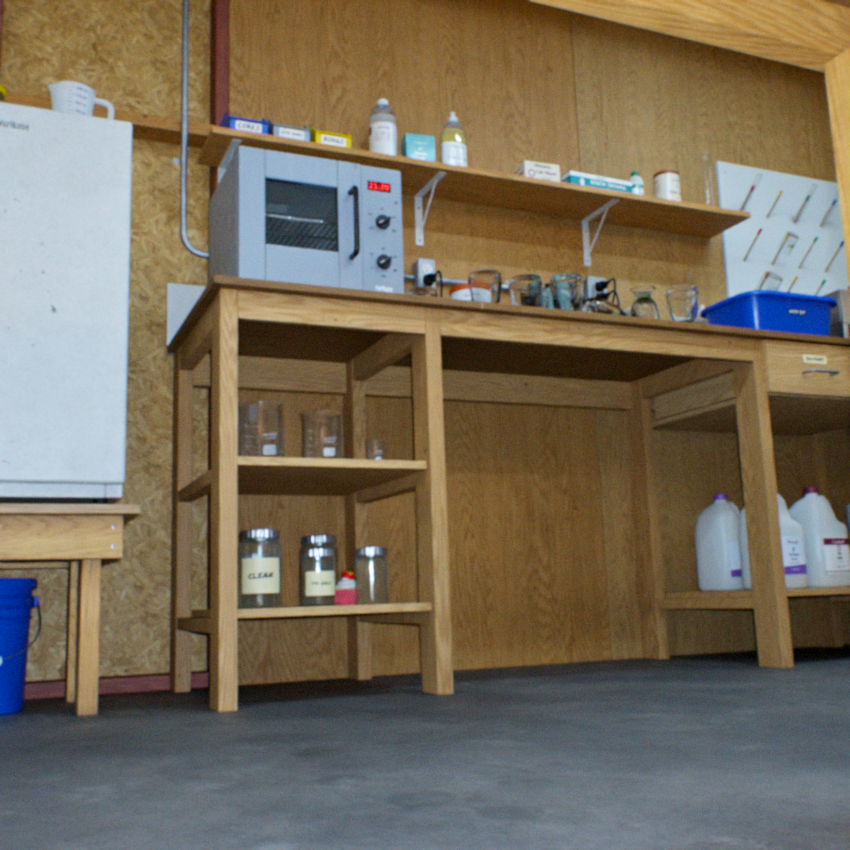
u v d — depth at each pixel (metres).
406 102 3.085
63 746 1.535
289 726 1.687
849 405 2.880
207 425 2.743
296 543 2.695
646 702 1.866
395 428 2.875
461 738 1.477
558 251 3.220
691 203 3.211
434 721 1.689
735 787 1.049
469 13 3.243
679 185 3.295
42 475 1.960
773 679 2.236
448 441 2.937
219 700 1.951
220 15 2.879
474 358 2.804
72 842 0.903
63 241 2.056
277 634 2.631
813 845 0.806
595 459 3.137
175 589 2.469
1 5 2.626
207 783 1.177
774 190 3.644
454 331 2.312
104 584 2.561
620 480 3.162
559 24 3.389
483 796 1.047
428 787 1.106
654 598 3.033
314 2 3.014
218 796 1.095
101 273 2.076
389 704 1.983
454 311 2.322
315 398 2.791
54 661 2.481
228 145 2.660
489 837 0.869
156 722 1.810
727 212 3.268
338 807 1.016
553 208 3.172
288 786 1.140
